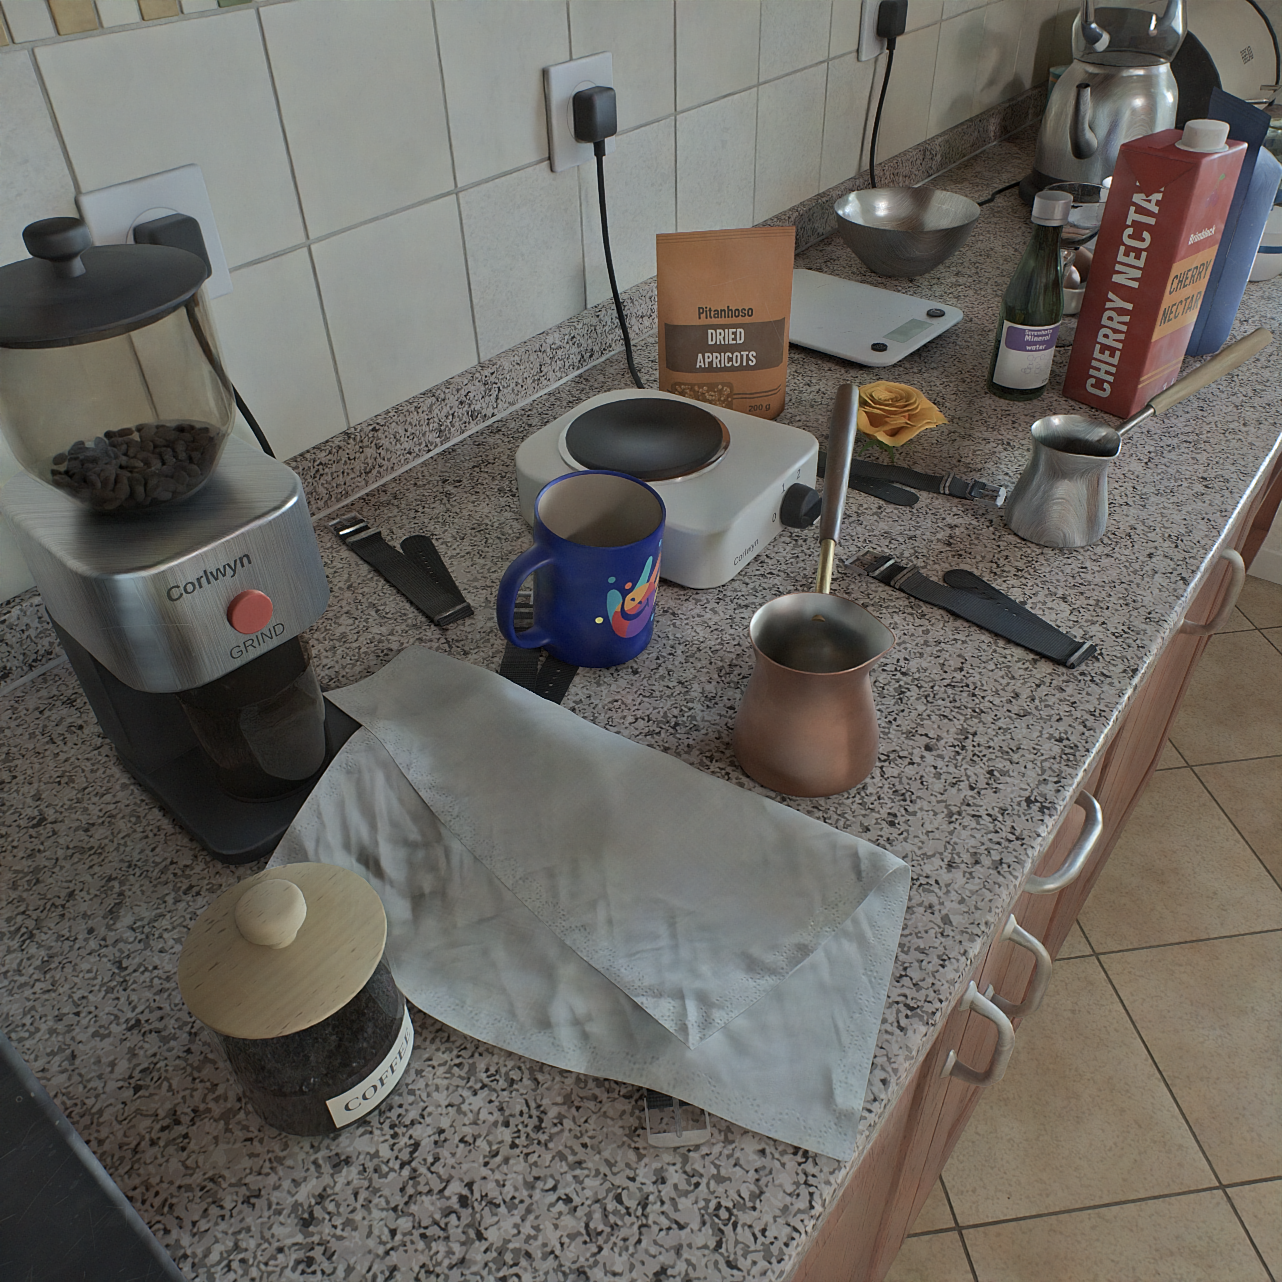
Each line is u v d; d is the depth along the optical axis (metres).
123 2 0.609
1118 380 0.920
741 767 0.615
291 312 0.774
